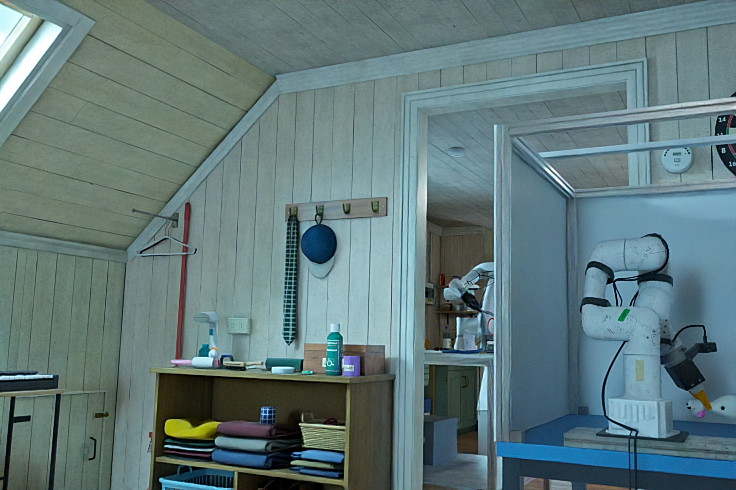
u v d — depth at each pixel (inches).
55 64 110.76
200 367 125.78
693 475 58.93
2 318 130.05
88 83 117.83
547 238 87.87
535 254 82.17
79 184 133.62
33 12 102.84
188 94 133.36
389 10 113.78
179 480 130.12
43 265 138.23
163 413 128.37
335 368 114.98
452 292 181.19
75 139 124.99
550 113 162.21
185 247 148.23
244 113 146.88
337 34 123.21
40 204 131.42
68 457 141.73
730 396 70.58
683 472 58.94
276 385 134.36
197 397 136.62
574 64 117.76
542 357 83.24
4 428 129.55
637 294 75.12
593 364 95.54
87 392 146.30
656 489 60.03
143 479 146.98
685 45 110.32
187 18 118.49
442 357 145.51
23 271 134.30
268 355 137.21
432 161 207.65
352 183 133.86
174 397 131.04
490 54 123.87
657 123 110.66
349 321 130.32
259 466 116.56
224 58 132.10
